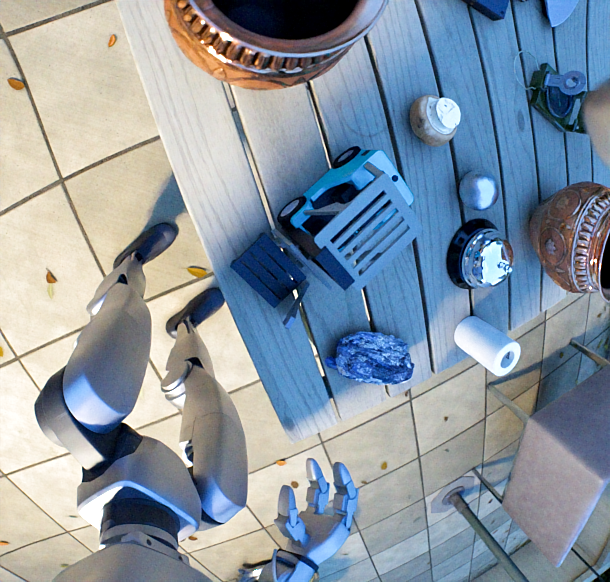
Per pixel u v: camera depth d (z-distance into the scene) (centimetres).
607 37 36.1
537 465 131.5
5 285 88.0
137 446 38.2
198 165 29.2
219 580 164.6
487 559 277.2
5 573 123.4
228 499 45.9
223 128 28.7
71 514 122.0
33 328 94.9
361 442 150.3
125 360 41.8
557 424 126.6
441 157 35.3
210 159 29.3
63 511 120.4
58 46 71.7
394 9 28.5
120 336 43.4
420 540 207.6
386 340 38.7
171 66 25.6
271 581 40.1
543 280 46.7
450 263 39.4
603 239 29.7
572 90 31.0
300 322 37.2
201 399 63.1
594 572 240.4
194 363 80.2
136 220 94.8
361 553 190.7
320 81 29.4
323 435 142.1
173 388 72.0
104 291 63.8
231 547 154.6
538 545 135.1
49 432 35.2
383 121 32.3
